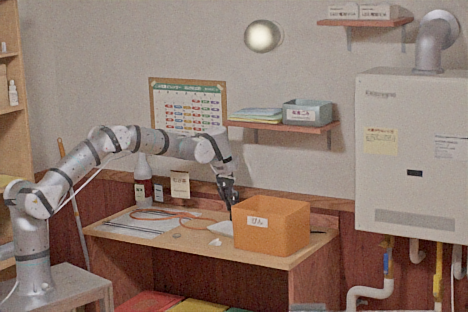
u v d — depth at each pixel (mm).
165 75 3817
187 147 3487
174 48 3759
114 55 3939
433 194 3025
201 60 3701
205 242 3420
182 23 3707
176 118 3832
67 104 4156
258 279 3806
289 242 3218
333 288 3542
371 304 3542
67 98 4147
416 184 3049
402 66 3244
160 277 4098
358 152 3137
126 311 3799
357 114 3104
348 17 3163
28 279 3170
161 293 3998
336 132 3450
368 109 3077
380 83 3031
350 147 3434
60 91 4160
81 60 4047
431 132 2976
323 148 3497
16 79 3507
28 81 3996
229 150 3538
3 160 3657
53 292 3203
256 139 3646
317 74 3434
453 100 2910
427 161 3008
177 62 3768
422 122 2984
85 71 4050
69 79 4112
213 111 3721
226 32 3605
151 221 3698
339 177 3491
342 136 3441
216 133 3489
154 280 4122
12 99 3491
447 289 3353
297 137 3547
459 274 3205
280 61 3506
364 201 3170
